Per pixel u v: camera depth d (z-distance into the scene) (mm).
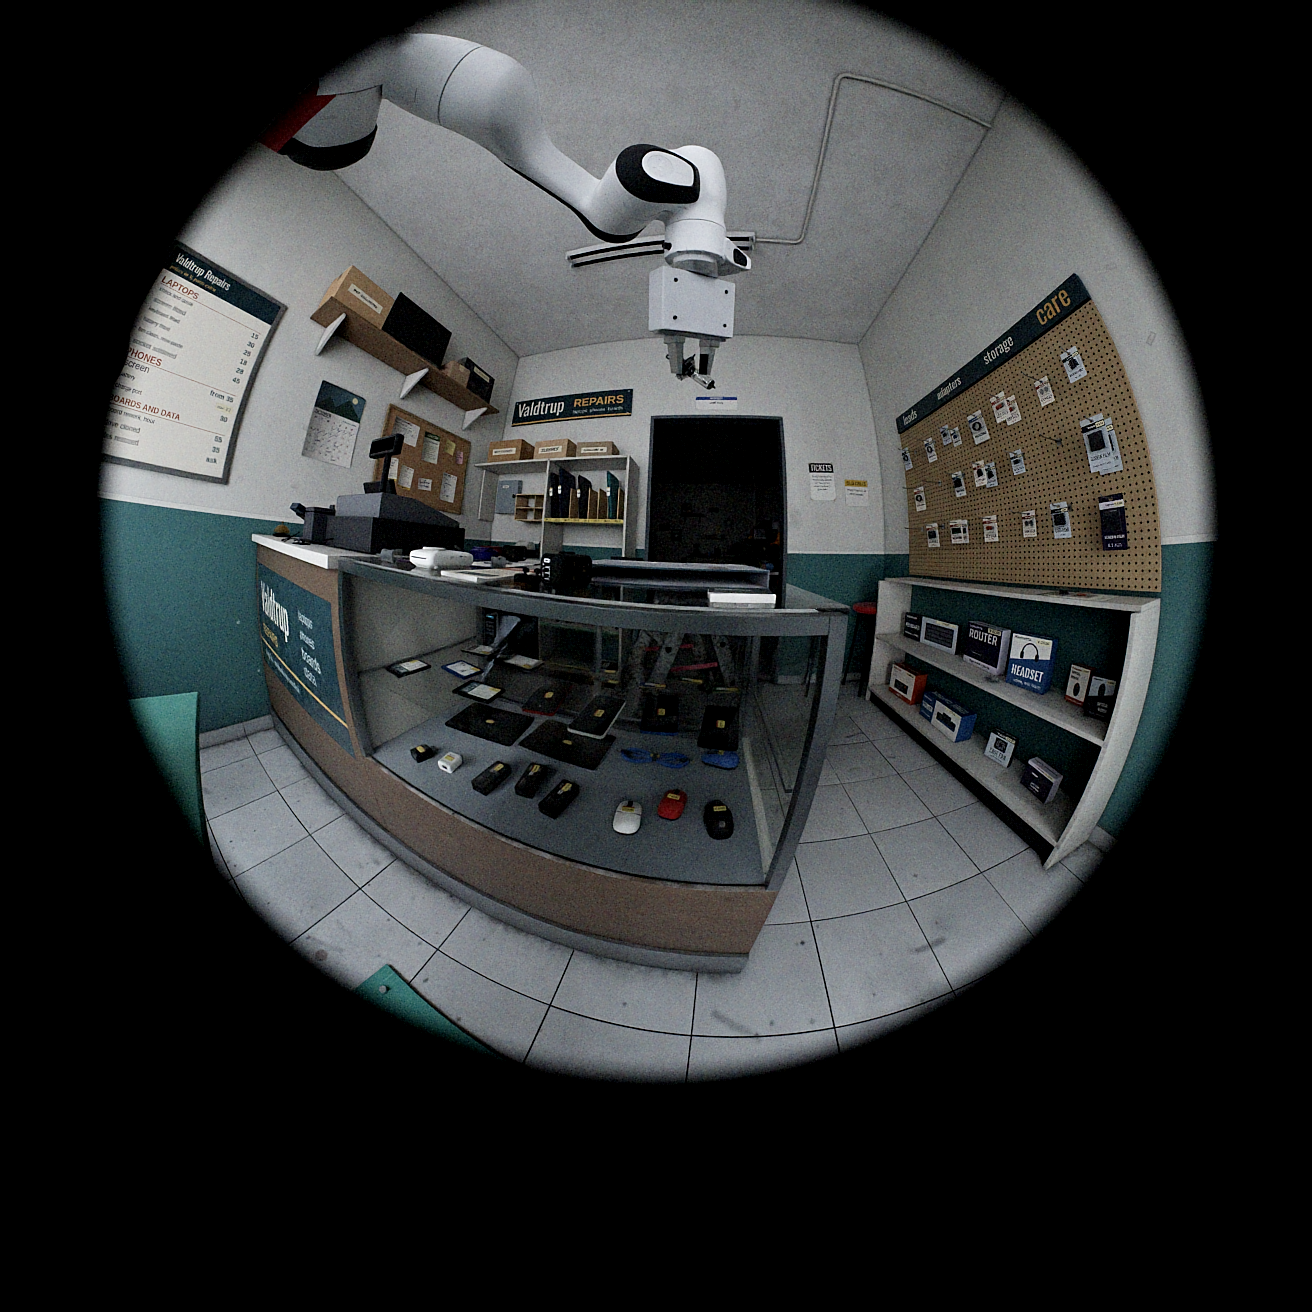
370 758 414
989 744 609
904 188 685
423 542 783
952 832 411
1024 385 628
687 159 214
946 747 760
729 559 7944
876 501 1991
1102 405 294
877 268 1284
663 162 199
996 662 711
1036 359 533
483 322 2042
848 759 1001
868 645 1661
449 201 901
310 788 406
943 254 846
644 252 1444
